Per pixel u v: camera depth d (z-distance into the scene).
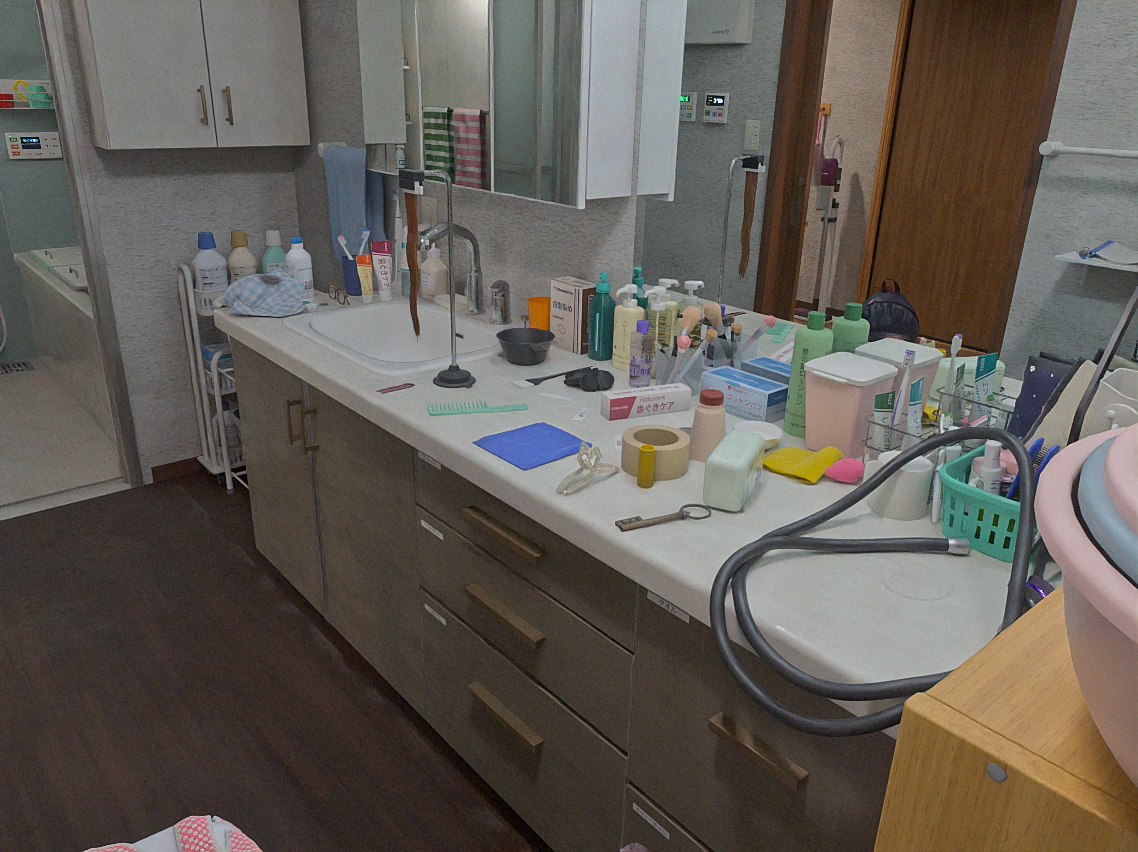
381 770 1.781
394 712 1.945
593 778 1.364
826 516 1.162
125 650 2.128
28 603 2.304
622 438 1.329
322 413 1.874
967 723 0.379
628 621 1.204
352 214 2.533
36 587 2.376
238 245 2.807
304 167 2.922
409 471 1.617
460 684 1.652
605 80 1.645
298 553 2.195
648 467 1.263
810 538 1.099
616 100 1.677
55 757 1.791
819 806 1.004
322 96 2.711
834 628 0.957
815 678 0.879
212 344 2.907
